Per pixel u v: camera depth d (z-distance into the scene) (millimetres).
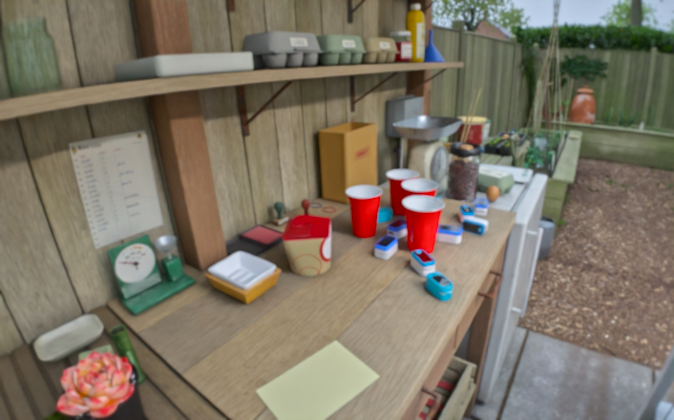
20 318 549
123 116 647
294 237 713
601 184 3663
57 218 582
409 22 1188
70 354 535
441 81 2180
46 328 589
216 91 804
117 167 655
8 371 486
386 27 1347
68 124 570
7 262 523
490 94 3245
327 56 786
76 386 379
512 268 1081
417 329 581
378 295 676
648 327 1640
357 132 1086
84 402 360
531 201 1159
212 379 498
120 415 376
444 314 612
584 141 4651
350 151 1071
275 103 960
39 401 441
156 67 457
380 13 1295
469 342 1182
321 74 718
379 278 726
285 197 1065
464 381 1094
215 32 769
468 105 2742
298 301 667
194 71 498
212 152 828
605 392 1319
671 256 2238
